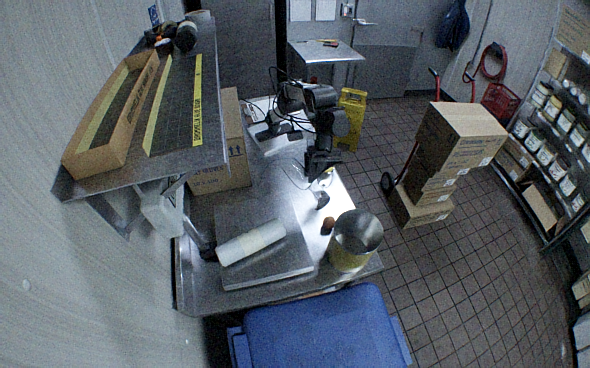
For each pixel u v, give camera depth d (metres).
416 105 3.040
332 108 0.609
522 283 1.421
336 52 2.054
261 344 0.645
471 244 1.723
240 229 0.836
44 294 0.210
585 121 1.047
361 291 0.746
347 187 2.137
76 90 0.363
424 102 3.107
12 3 0.114
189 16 0.853
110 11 0.482
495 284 1.469
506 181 2.156
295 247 0.792
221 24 1.980
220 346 1.024
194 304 0.726
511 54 1.785
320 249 0.856
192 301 0.724
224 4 1.834
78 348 0.234
